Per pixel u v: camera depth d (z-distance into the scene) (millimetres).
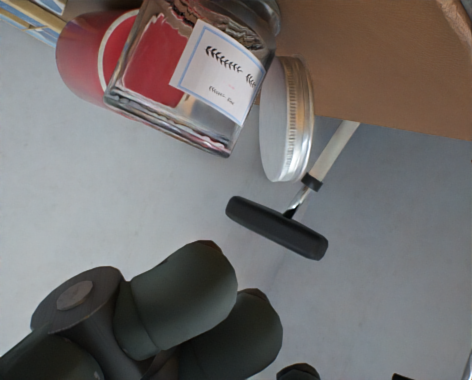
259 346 74
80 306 61
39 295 888
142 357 64
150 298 61
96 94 269
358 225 1190
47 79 766
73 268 918
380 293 1074
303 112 181
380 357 1021
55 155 818
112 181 910
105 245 949
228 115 176
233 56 167
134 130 904
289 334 1256
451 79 181
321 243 784
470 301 908
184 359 75
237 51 167
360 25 169
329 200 1300
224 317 66
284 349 1253
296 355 1213
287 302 1301
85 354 58
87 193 883
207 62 163
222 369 74
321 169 835
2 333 865
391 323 1027
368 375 1030
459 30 143
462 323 906
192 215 1078
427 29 151
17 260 836
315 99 311
